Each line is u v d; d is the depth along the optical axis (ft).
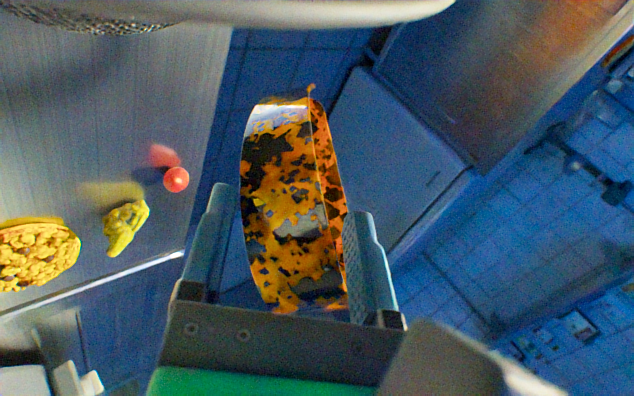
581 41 4.051
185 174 1.144
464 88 5.112
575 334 6.089
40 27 0.675
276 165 0.563
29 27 0.665
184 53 0.891
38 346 1.495
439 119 5.501
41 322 1.394
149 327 1.995
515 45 4.524
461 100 5.186
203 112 1.071
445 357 0.167
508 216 6.987
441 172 5.481
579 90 4.493
